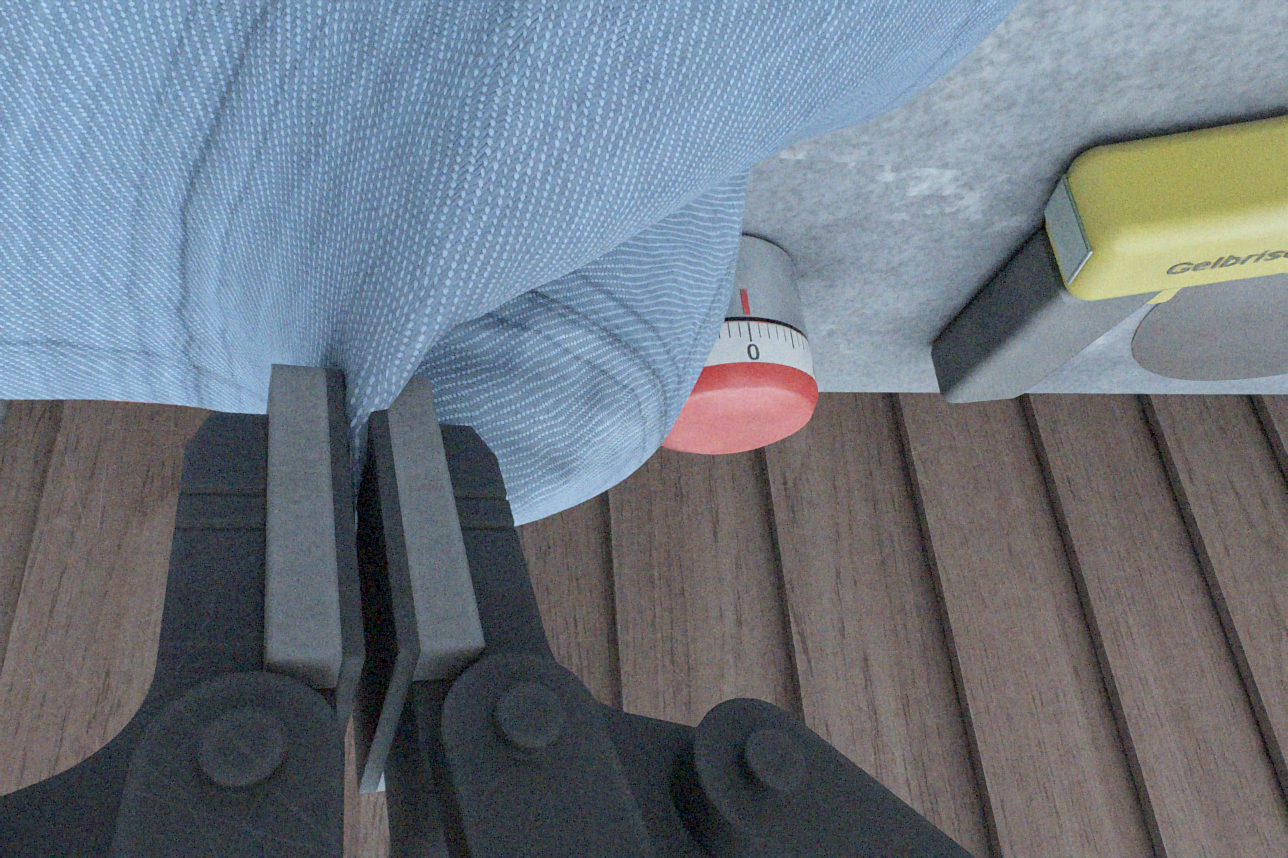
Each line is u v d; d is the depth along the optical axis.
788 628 0.455
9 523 0.409
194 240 0.111
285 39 0.090
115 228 0.115
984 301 0.303
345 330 0.084
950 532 0.496
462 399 0.117
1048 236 0.265
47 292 0.124
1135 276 0.236
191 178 0.103
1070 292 0.253
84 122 0.103
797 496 0.488
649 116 0.088
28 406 0.435
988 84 0.212
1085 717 0.468
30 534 0.410
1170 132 0.236
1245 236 0.220
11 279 0.121
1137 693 0.473
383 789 0.071
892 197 0.255
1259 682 0.489
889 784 0.429
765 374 0.244
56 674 0.379
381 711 0.063
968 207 0.263
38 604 0.389
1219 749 0.473
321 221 0.089
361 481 0.080
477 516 0.077
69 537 0.405
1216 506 0.541
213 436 0.074
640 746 0.064
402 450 0.075
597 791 0.054
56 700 0.375
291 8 0.089
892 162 0.239
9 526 0.409
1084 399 0.563
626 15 0.083
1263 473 0.569
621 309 0.144
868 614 0.468
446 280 0.077
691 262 0.166
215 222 0.106
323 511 0.066
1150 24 0.197
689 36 0.088
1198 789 0.457
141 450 0.432
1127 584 0.505
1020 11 0.191
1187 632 0.503
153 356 0.142
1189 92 0.221
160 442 0.437
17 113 0.103
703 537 0.471
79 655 0.385
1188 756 0.464
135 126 0.102
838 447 0.512
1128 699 0.469
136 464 0.429
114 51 0.096
